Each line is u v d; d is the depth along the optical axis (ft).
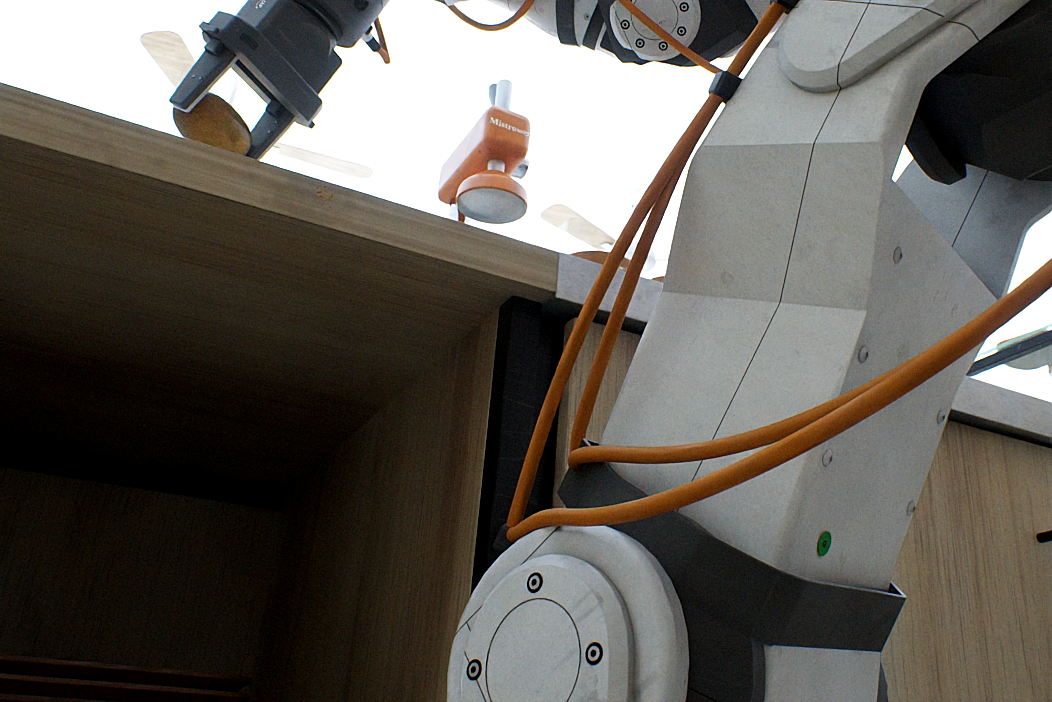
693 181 1.561
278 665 3.602
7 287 2.614
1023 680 2.942
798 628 1.306
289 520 4.053
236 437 3.638
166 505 3.993
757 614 1.260
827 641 1.377
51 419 3.528
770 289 1.477
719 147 1.527
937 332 1.540
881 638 1.500
